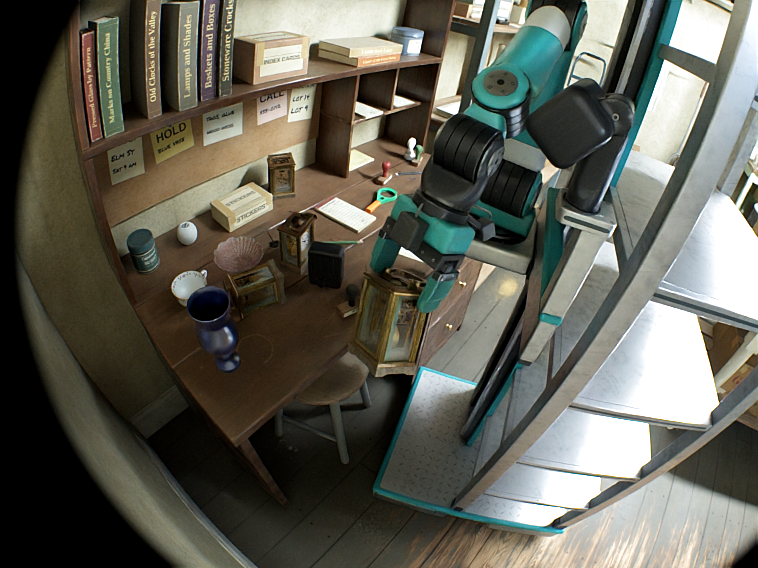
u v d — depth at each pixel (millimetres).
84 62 374
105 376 767
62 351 524
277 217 1032
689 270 464
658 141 3482
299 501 1014
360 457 1223
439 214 443
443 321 1494
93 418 478
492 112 438
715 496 1176
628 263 445
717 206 702
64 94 447
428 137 1953
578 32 536
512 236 827
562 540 1045
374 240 1046
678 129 3316
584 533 1071
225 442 852
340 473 1149
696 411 570
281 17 889
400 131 1552
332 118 1190
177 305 703
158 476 719
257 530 870
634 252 435
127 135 511
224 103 689
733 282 466
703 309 420
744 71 268
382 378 1534
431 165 458
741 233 623
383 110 1288
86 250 637
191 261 816
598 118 356
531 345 580
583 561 966
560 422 808
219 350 561
